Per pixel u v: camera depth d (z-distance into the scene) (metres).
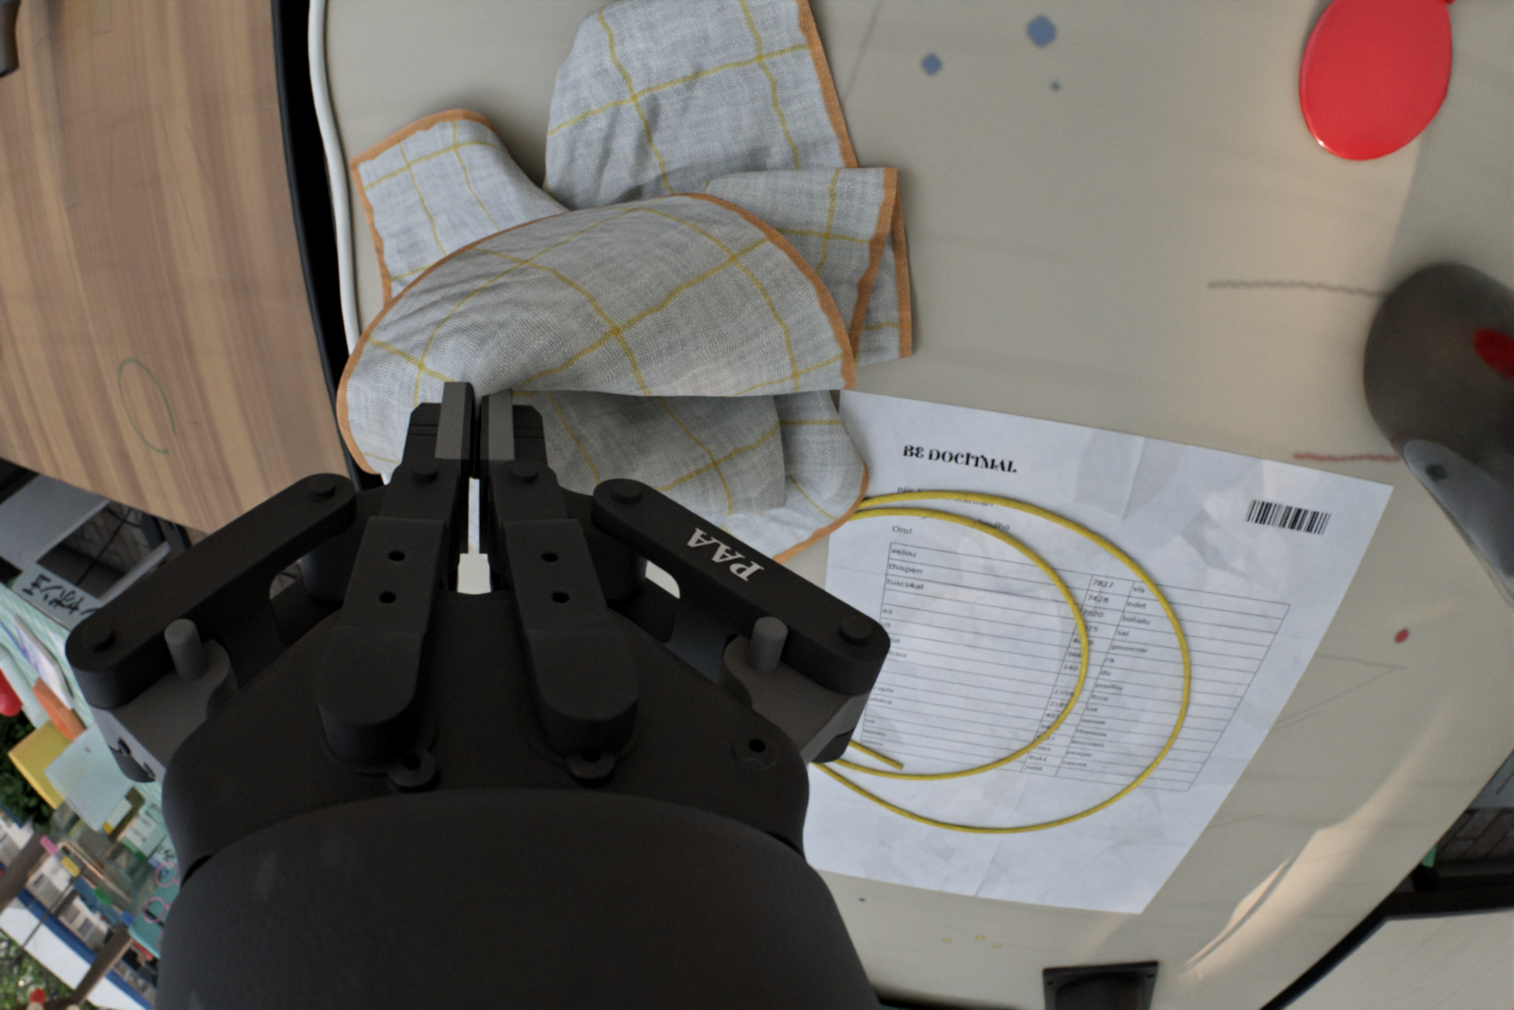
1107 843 0.346
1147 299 0.213
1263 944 0.371
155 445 0.392
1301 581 0.244
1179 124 0.183
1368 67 0.148
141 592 0.085
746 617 0.120
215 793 0.067
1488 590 0.218
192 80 0.250
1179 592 0.262
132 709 0.077
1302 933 0.358
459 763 0.082
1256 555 0.245
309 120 0.265
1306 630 0.254
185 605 0.087
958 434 0.254
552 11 0.211
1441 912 0.326
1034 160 0.202
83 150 0.286
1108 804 0.326
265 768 0.072
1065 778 0.327
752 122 0.213
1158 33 0.171
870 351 0.241
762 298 0.194
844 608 0.122
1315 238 0.185
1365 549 0.229
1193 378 0.221
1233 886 0.345
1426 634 0.237
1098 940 0.399
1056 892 0.378
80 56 0.254
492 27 0.217
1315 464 0.221
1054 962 0.423
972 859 0.377
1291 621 0.254
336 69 0.236
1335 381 0.205
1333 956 0.379
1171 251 0.203
